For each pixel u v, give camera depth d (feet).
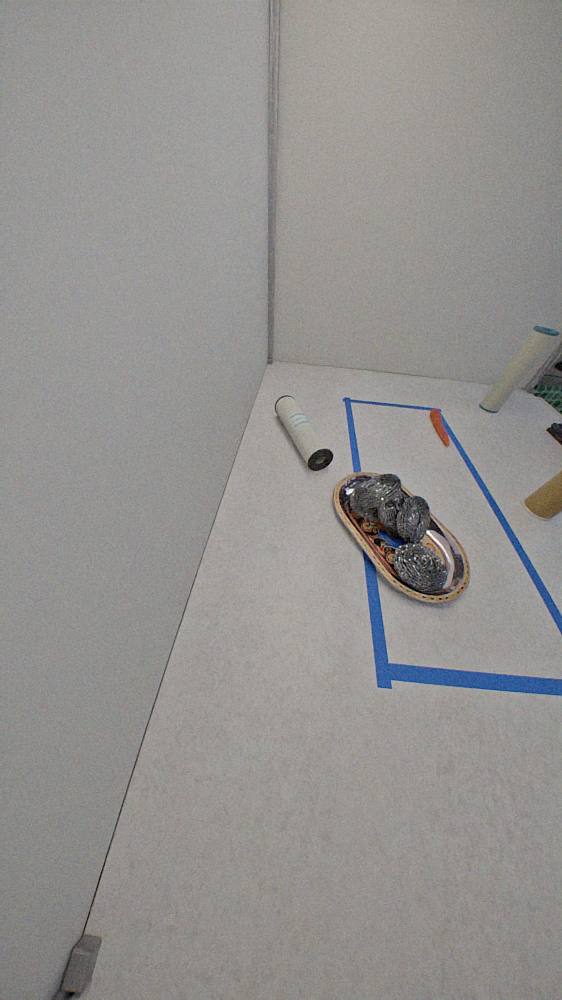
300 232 2.224
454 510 1.691
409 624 1.199
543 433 2.427
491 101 1.551
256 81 1.303
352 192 1.994
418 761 0.885
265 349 2.823
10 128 0.303
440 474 1.924
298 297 2.625
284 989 0.576
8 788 0.407
